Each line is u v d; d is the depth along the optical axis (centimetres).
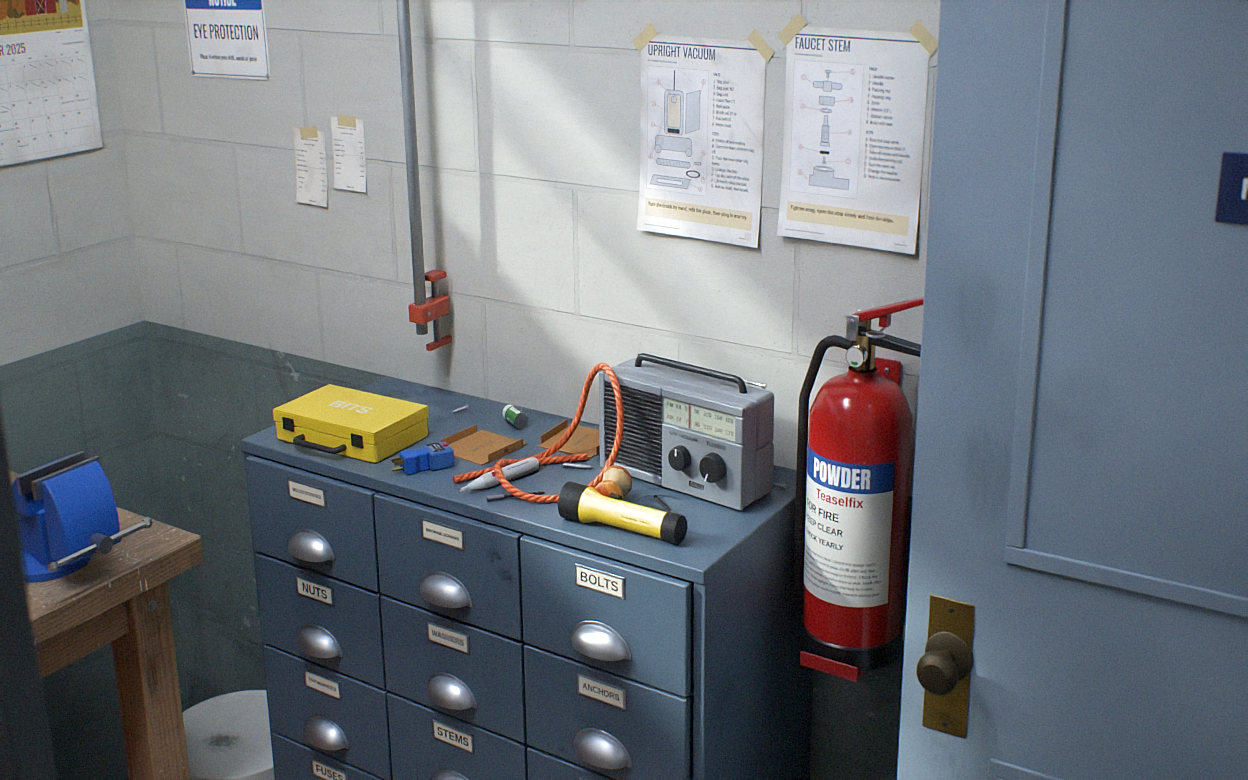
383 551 217.1
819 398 194.5
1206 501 159.3
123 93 282.5
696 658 189.4
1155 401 159.5
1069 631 172.2
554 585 198.8
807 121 200.0
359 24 242.7
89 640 225.9
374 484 215.9
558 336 235.5
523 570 201.4
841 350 206.4
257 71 259.3
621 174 220.2
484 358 246.1
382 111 244.8
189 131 274.3
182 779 245.4
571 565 196.0
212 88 267.5
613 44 215.0
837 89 196.2
